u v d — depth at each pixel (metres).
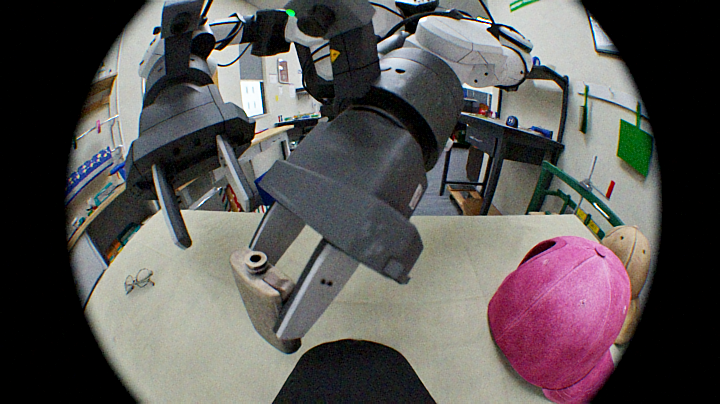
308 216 0.078
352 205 0.071
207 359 0.111
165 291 0.170
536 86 0.756
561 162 0.699
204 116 0.089
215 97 0.101
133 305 0.112
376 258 0.066
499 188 1.531
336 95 0.098
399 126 0.099
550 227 0.282
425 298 0.203
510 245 0.260
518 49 0.151
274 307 0.078
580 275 0.068
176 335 0.118
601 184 0.374
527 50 0.147
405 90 0.085
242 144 0.136
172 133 0.071
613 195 0.286
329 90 0.384
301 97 3.262
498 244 0.266
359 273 0.243
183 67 0.069
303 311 0.080
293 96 2.915
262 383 0.109
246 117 0.121
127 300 0.110
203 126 0.087
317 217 0.075
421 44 0.115
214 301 0.185
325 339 0.164
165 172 0.075
